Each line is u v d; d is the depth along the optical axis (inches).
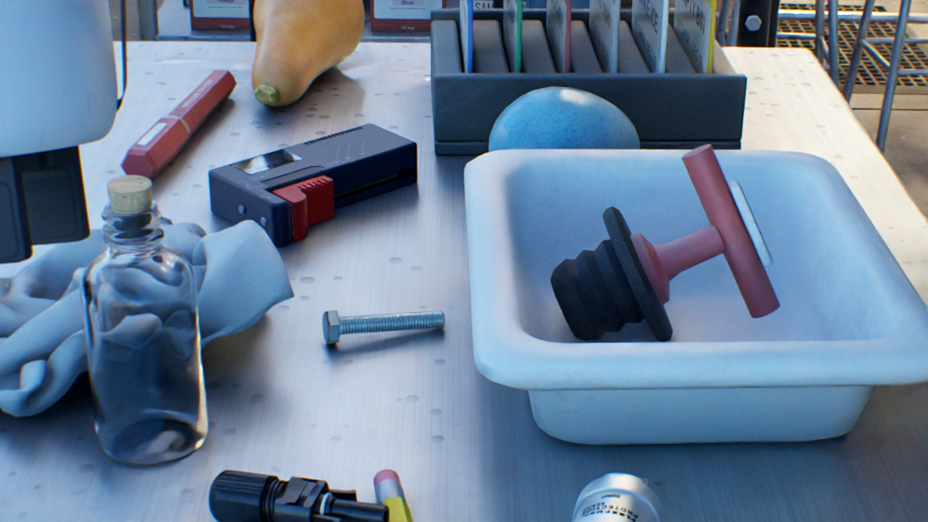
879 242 23.33
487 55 32.64
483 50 32.96
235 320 22.50
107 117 13.86
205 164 30.65
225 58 37.01
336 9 34.85
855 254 23.13
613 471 20.83
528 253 26.13
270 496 18.97
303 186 27.64
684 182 26.37
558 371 19.62
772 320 24.76
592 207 26.34
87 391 22.32
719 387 19.98
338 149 29.22
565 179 26.19
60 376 21.24
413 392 22.62
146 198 19.39
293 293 23.09
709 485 20.57
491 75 30.80
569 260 23.73
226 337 23.99
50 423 21.46
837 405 21.08
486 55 32.64
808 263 25.14
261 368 23.13
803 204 25.95
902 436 21.86
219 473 19.29
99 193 29.13
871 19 136.42
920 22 136.85
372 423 21.78
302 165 28.42
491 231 23.27
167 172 30.20
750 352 19.97
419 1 116.40
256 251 22.93
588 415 20.86
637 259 22.75
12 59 12.53
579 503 18.66
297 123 32.96
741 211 23.33
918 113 139.17
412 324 24.13
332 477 20.48
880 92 143.95
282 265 23.11
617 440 21.19
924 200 120.02
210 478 20.35
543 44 33.50
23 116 12.66
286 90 33.21
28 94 12.67
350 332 23.81
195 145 31.60
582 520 17.98
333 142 29.56
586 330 23.42
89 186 29.44
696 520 19.81
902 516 20.00
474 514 19.80
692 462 21.09
